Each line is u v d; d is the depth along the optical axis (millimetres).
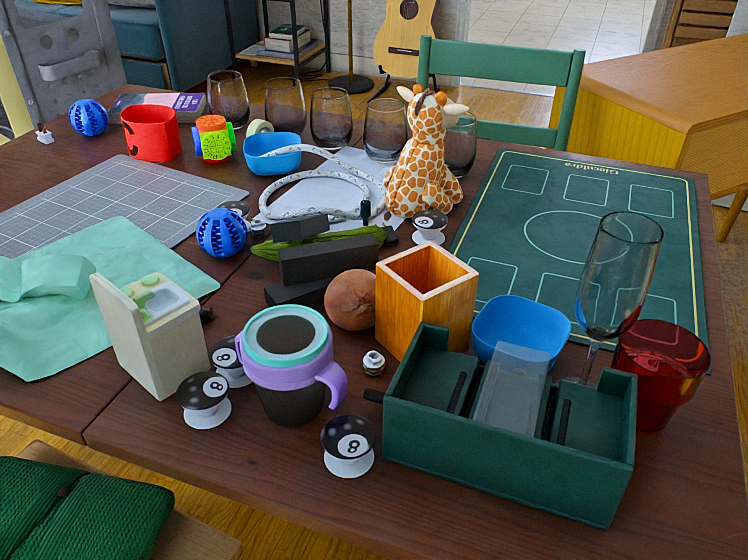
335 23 3559
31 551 754
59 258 747
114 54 1765
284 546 1290
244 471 574
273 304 747
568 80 1332
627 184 1024
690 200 982
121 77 1810
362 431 568
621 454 511
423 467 568
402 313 645
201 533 828
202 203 966
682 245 877
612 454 522
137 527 774
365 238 775
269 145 1093
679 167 1244
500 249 867
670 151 1235
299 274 757
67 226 910
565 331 684
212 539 821
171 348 621
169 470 585
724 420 625
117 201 970
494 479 540
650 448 597
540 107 3267
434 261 689
